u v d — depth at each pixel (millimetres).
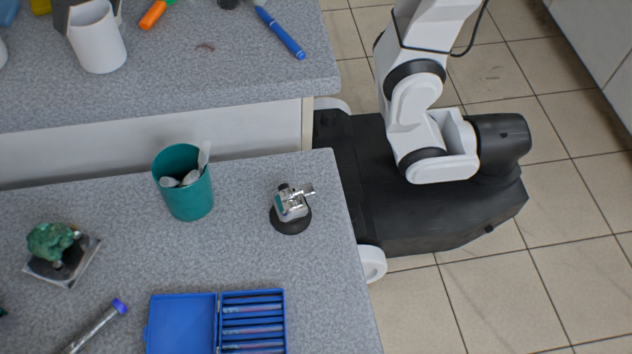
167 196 705
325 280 720
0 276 706
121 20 823
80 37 701
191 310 680
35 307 684
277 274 723
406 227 1457
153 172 698
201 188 707
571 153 1838
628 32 1699
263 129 856
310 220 767
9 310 681
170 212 762
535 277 1567
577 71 2072
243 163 826
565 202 1721
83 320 677
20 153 791
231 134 851
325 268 730
